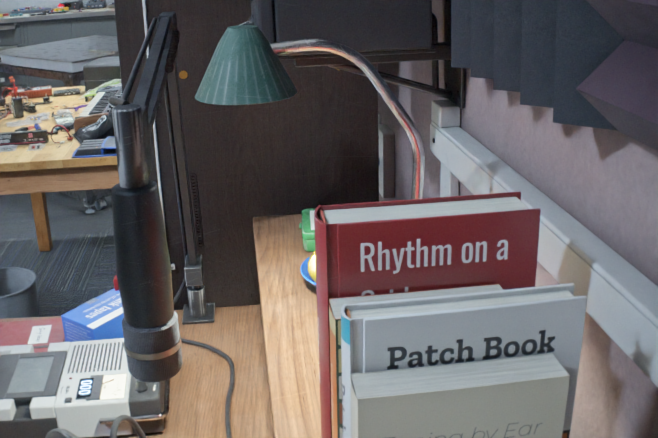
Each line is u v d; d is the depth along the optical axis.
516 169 0.686
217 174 1.154
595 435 0.534
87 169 2.076
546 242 0.558
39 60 3.686
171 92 0.911
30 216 3.725
